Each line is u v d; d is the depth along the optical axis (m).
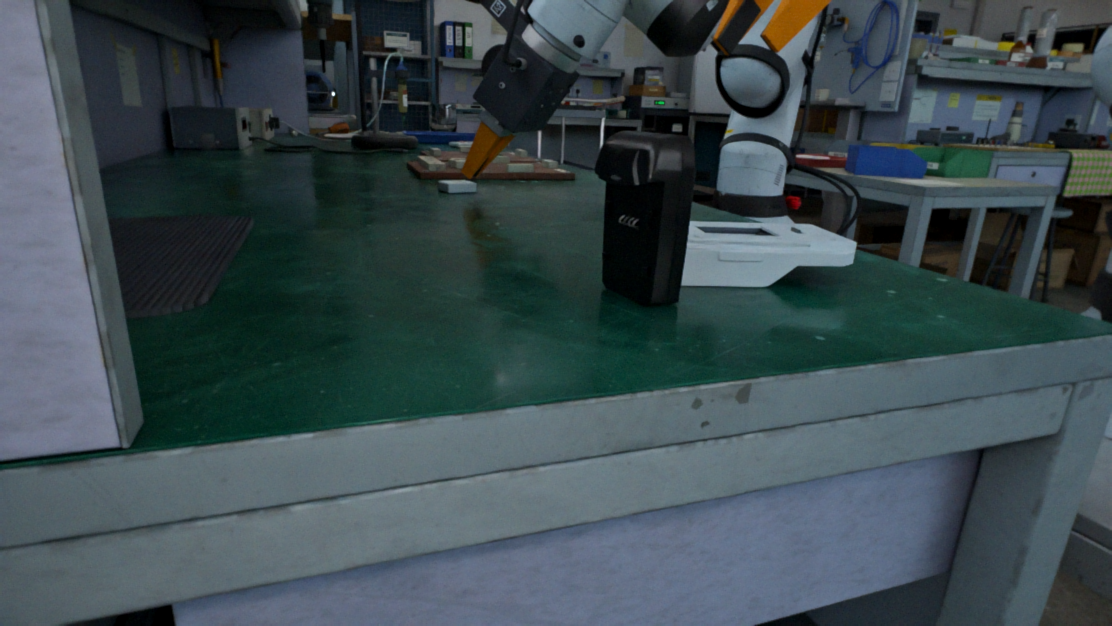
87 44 0.836
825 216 3.519
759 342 0.303
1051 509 0.369
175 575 0.206
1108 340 0.338
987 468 0.393
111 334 0.182
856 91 3.230
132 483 0.192
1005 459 0.382
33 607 0.194
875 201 4.065
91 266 0.173
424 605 0.292
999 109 3.623
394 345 0.280
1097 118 3.914
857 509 0.376
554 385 0.247
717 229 0.444
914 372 0.294
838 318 0.344
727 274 0.395
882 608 0.850
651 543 0.328
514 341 0.291
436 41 5.673
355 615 0.281
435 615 0.296
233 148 1.217
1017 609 0.391
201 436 0.200
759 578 0.365
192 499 0.199
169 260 0.391
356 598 0.279
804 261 0.396
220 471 0.199
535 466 0.241
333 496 0.215
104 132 0.877
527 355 0.275
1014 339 0.322
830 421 0.288
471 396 0.235
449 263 0.427
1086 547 0.454
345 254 0.439
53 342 0.176
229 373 0.245
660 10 0.682
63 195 0.166
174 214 0.556
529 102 0.670
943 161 2.180
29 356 0.175
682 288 0.390
